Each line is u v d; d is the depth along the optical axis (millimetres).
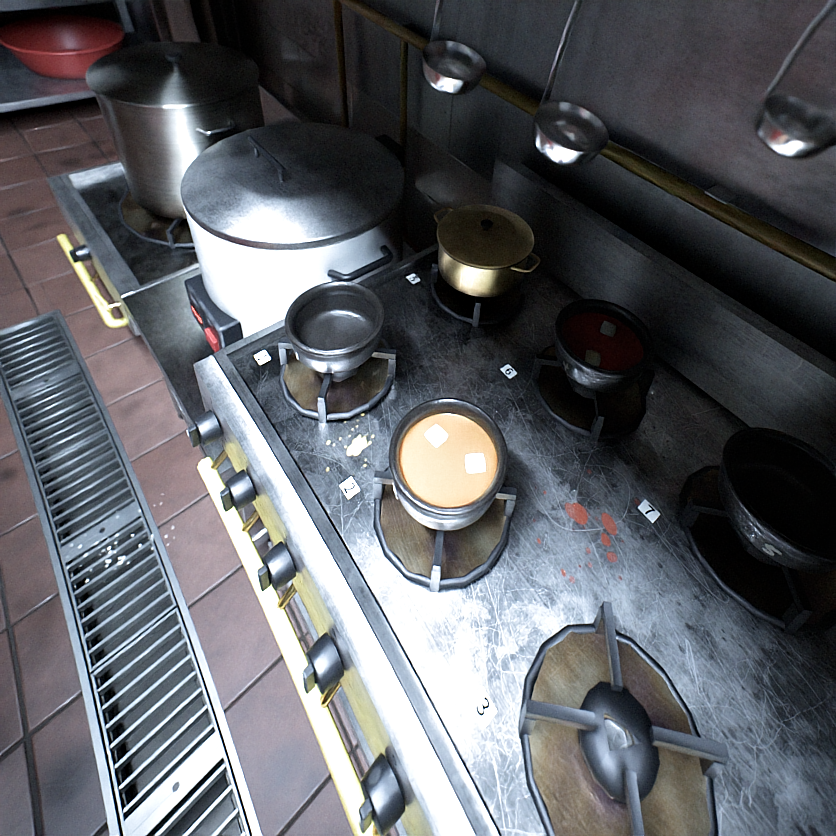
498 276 990
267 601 843
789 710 696
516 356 1006
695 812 622
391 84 1511
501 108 1218
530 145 1189
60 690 1278
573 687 674
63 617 1360
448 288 1104
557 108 672
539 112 657
